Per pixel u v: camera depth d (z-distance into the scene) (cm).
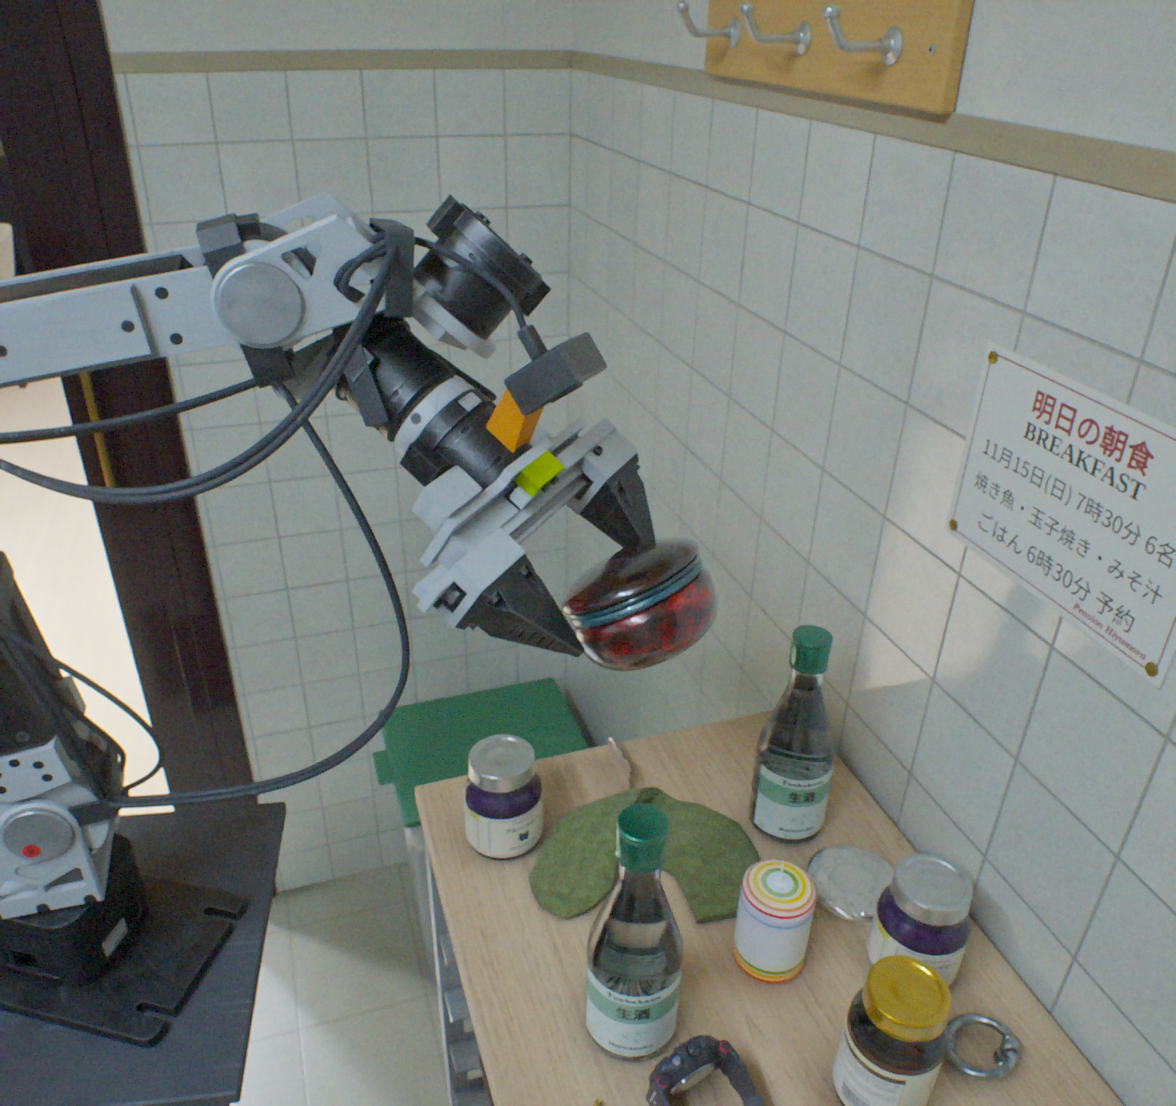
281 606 165.4
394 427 56.3
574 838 80.9
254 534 157.4
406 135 135.7
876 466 81.9
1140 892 61.2
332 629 170.9
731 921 76.2
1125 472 57.5
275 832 81.6
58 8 114.8
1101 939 65.0
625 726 160.4
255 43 124.2
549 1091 64.0
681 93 106.3
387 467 159.2
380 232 51.7
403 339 55.6
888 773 87.2
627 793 83.9
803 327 89.6
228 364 143.1
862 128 76.3
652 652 53.3
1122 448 57.4
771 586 103.2
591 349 53.2
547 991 70.5
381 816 195.8
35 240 130.6
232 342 50.8
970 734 75.4
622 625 52.9
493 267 53.3
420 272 54.2
